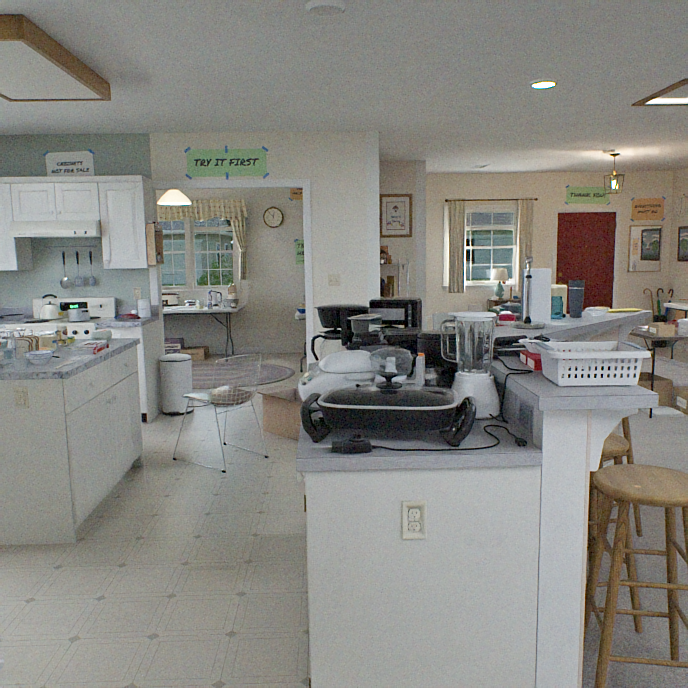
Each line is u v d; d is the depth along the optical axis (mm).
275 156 6101
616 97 4923
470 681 1938
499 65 4022
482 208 9667
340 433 2050
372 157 6128
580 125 6012
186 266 9720
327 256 6245
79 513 3433
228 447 5067
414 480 1846
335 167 6131
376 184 6164
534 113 5451
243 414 6107
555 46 3664
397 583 1888
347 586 1885
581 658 1936
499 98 4894
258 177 6124
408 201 8216
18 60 3424
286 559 3192
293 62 3888
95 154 6053
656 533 3415
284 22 3215
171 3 2950
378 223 6215
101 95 4157
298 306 9803
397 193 8220
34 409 3309
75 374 3364
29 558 3247
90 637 2564
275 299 9778
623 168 9286
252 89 4508
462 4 3018
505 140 6764
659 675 2280
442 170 9177
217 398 4646
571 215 9731
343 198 6173
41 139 6020
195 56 3740
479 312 2187
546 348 1909
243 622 2651
